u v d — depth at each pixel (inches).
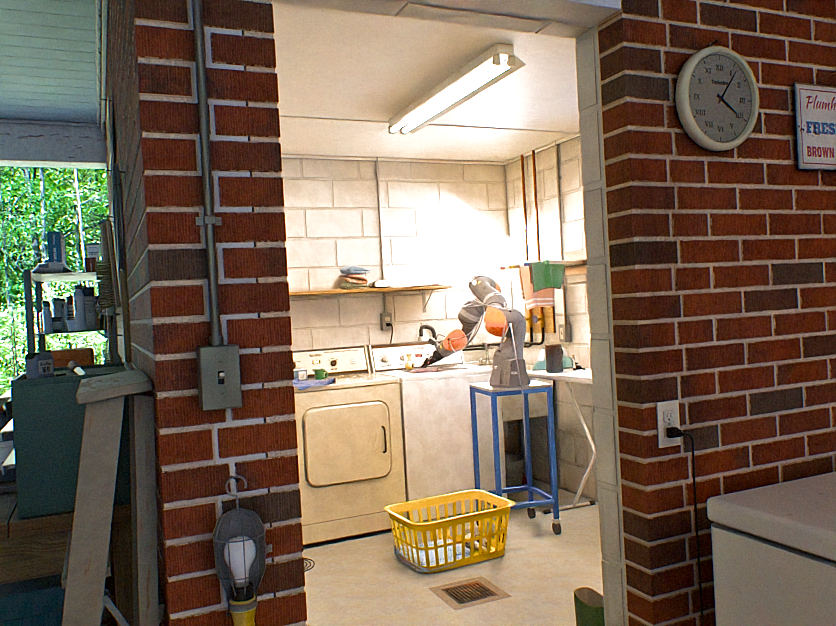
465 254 212.58
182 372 54.31
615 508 76.39
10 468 84.47
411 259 205.64
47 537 70.92
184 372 54.37
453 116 162.16
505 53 118.09
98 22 113.43
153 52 53.79
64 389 69.63
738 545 63.86
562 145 191.33
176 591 53.96
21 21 113.58
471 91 135.39
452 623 119.78
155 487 56.52
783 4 80.39
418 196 206.76
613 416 76.05
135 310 76.90
